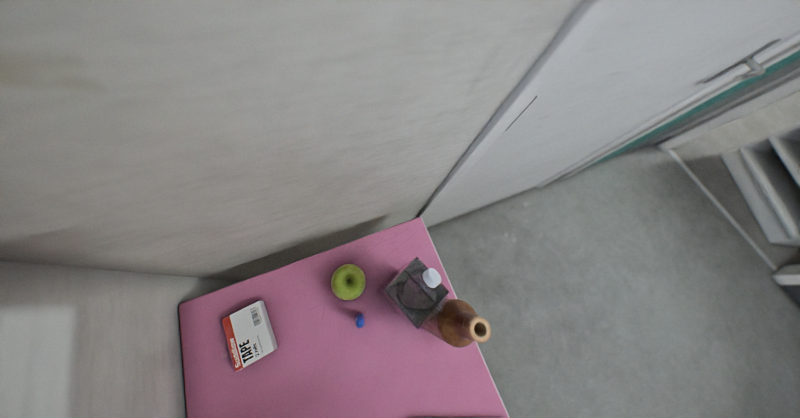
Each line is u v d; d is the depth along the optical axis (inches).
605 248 61.09
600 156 56.80
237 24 6.04
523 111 16.74
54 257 11.79
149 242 13.96
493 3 8.33
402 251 24.20
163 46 5.86
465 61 10.42
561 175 63.26
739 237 69.24
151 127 7.63
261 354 18.39
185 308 19.68
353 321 21.13
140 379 14.97
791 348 58.01
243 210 14.81
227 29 6.05
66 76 5.67
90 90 6.10
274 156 11.26
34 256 11.14
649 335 53.99
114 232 11.82
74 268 13.28
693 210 70.63
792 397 53.38
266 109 8.69
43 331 4.26
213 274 24.50
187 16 5.53
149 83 6.48
